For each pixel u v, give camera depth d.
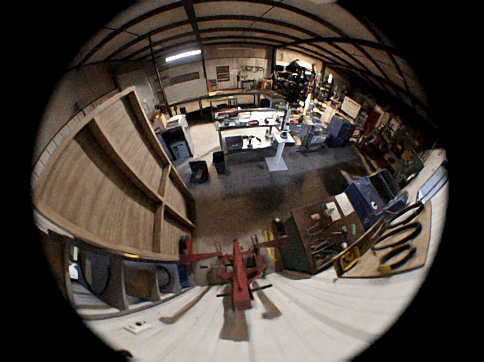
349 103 3.829
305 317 0.269
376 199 1.016
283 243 0.545
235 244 1.059
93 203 0.329
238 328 0.304
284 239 0.556
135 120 0.751
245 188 2.342
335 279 0.475
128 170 0.628
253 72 5.880
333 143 2.939
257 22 1.644
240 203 2.159
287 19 1.123
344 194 1.190
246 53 4.750
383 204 0.938
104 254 0.313
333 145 3.017
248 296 0.333
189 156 2.910
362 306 0.117
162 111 5.192
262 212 2.049
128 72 2.360
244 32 2.525
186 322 0.341
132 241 0.577
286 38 2.769
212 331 0.272
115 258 0.382
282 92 4.443
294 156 2.868
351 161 2.835
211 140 3.297
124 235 0.520
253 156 2.861
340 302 0.230
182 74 5.061
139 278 0.559
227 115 2.286
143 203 0.826
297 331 0.183
